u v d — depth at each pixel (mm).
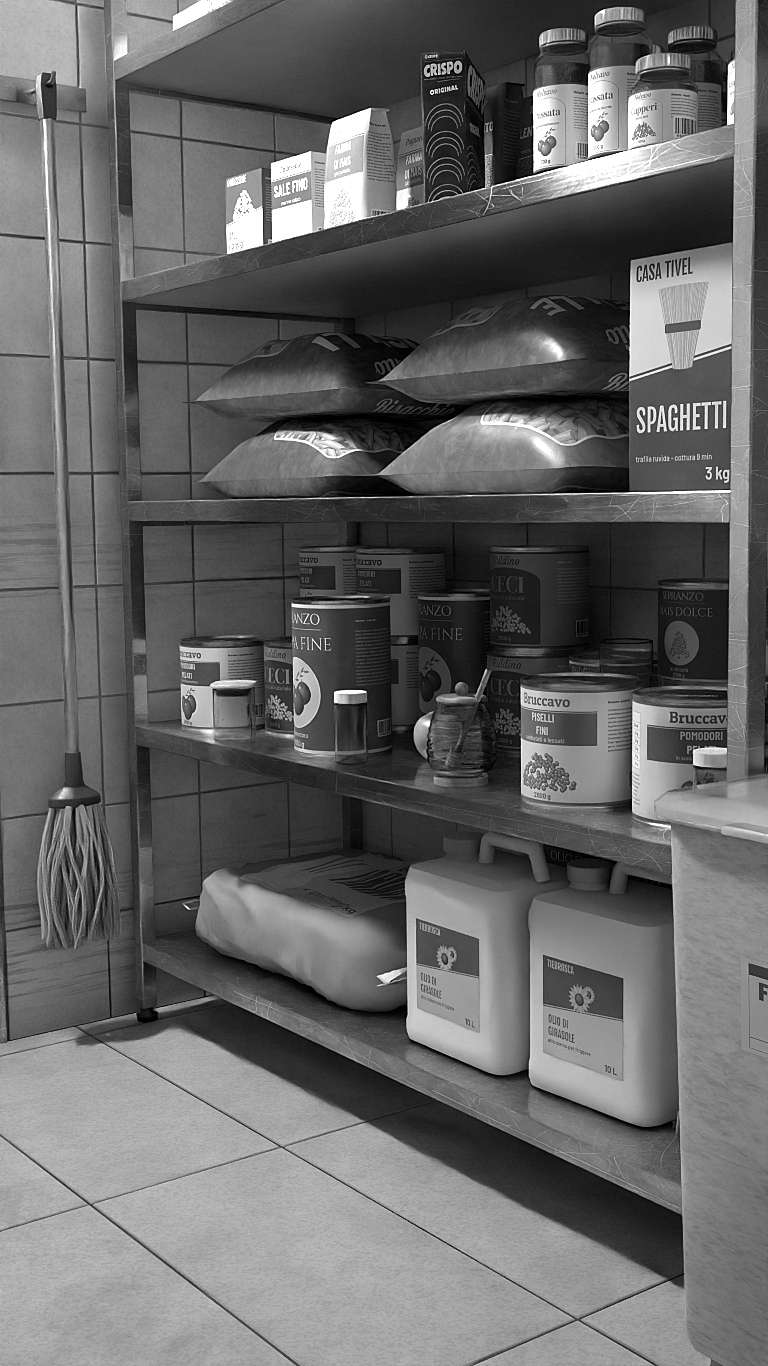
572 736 2003
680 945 1525
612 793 2017
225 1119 2444
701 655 2146
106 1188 2202
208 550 2969
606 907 2045
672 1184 1847
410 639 2722
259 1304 1877
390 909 2529
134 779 2857
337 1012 2480
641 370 1880
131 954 2945
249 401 2641
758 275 1648
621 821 1941
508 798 2101
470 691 2590
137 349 2847
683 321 1822
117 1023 2904
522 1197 2156
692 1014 1521
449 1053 2262
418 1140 2353
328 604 2422
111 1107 2499
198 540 2955
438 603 2587
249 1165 2272
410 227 2096
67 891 2742
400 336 2947
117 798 2900
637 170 1764
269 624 3064
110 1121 2442
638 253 2293
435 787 2189
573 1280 1925
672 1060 2007
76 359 2781
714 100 1995
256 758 2517
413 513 2140
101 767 2878
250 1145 2343
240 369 2676
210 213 2911
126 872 2924
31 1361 1759
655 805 1898
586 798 2010
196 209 2893
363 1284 1922
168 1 2825
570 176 1849
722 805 1586
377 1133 2382
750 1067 1469
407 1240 2035
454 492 2237
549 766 2021
